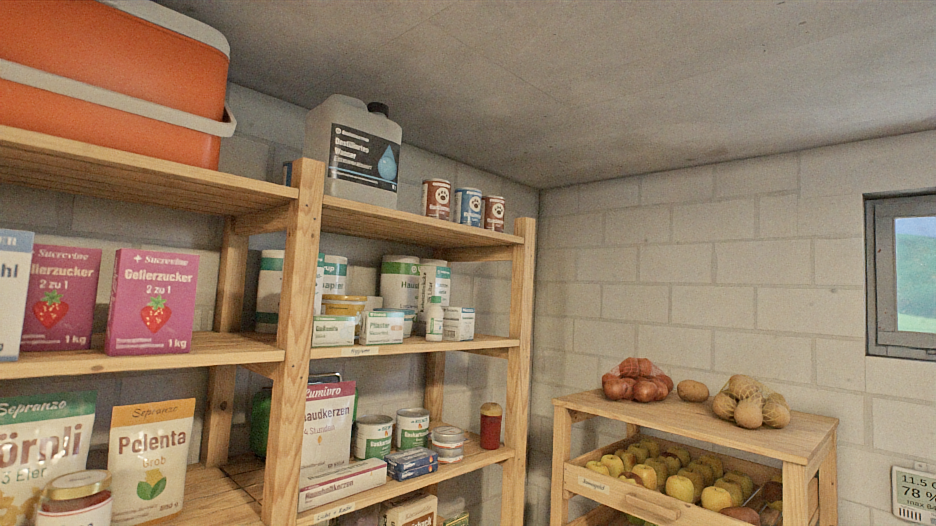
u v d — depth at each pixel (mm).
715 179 1548
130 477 746
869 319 1320
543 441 1918
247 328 1146
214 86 790
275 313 1074
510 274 1897
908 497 1141
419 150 1558
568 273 1912
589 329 1820
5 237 571
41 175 750
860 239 1270
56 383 893
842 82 976
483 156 1611
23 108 618
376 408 1415
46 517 608
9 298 573
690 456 1466
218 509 836
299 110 1255
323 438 993
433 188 1110
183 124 748
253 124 1167
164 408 803
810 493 1162
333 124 910
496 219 1256
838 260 1299
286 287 827
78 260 692
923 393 1158
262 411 1069
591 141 1405
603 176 1781
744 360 1436
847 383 1260
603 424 1741
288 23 866
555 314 1939
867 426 1225
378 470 967
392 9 806
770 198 1429
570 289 1898
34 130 627
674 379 1577
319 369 1282
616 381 1304
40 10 633
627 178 1769
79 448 714
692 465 1313
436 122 1319
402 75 1047
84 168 685
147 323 679
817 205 1345
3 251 570
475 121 1295
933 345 1208
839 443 1261
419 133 1416
